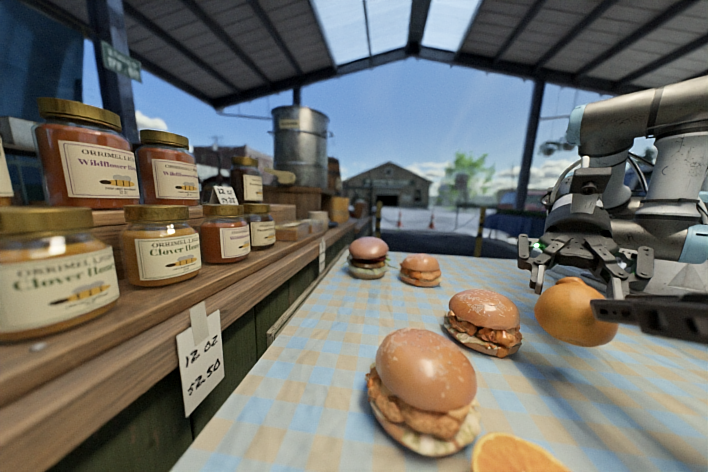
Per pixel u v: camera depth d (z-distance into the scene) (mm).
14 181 1967
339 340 329
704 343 135
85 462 171
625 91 5992
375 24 5550
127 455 200
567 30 4900
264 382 249
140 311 213
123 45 2405
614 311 201
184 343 222
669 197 340
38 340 167
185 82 6415
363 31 5696
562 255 304
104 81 2459
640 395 251
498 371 279
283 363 279
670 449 195
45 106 255
